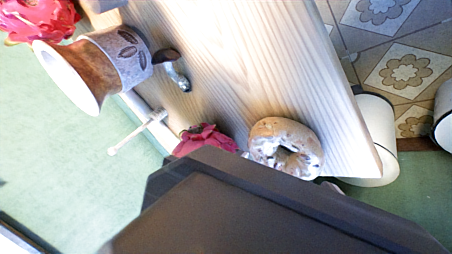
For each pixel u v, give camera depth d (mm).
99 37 225
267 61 178
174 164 74
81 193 371
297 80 173
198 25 193
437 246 60
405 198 725
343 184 905
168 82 281
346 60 853
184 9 191
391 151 656
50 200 341
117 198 409
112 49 226
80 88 257
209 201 54
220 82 226
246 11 160
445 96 662
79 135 385
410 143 883
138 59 250
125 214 413
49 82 369
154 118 320
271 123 198
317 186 79
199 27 194
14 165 321
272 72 182
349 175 208
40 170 339
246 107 228
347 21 768
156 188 77
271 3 146
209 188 61
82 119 393
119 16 249
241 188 66
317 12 144
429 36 677
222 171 69
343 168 206
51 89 369
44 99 360
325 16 796
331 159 208
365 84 872
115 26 249
